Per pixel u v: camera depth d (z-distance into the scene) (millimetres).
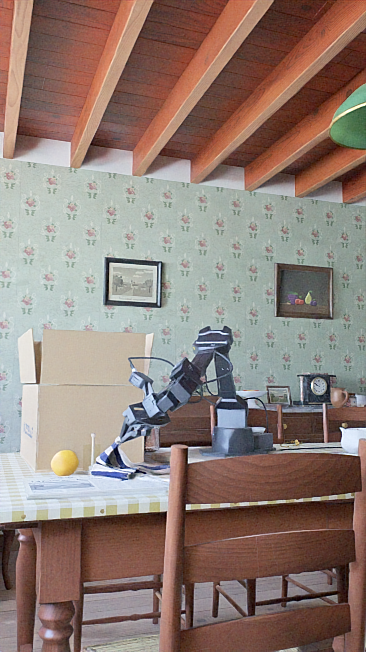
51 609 1117
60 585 1116
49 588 1108
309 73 2596
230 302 4016
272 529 1293
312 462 893
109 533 1171
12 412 3455
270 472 862
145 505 1146
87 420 1541
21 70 2588
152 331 3802
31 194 3625
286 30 2552
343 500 1302
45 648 1119
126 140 3707
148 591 2720
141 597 2643
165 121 3164
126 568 1175
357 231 4442
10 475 1438
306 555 893
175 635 822
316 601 2609
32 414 1587
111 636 2231
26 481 1277
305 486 883
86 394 1547
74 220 3701
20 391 3483
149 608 2513
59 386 1523
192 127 3515
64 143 3731
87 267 3699
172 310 3865
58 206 3676
